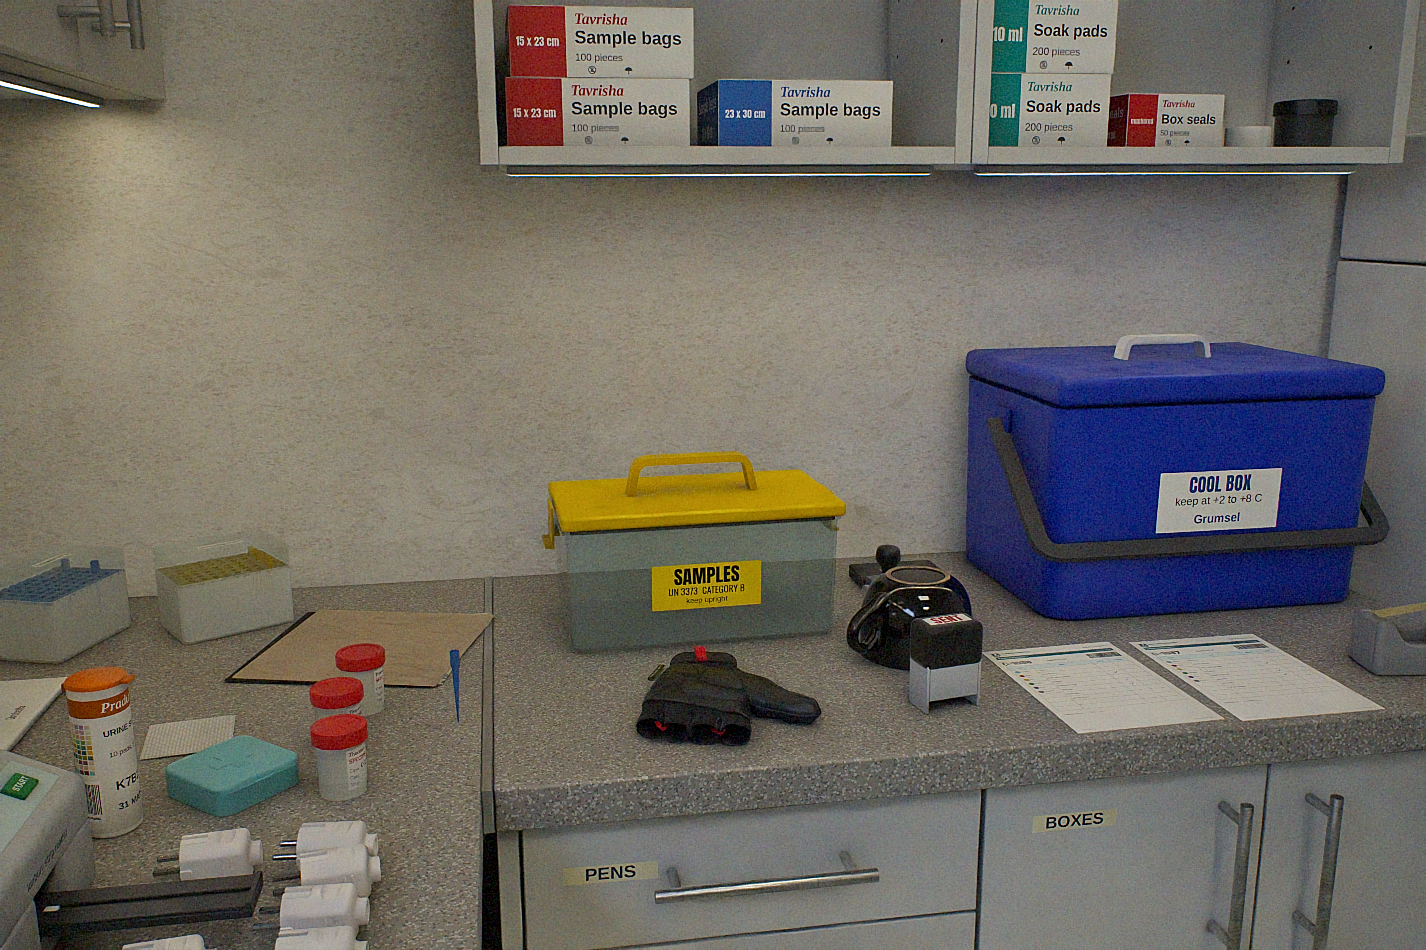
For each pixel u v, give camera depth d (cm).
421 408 152.7
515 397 154.3
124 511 149.3
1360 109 142.0
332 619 141.7
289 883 87.2
